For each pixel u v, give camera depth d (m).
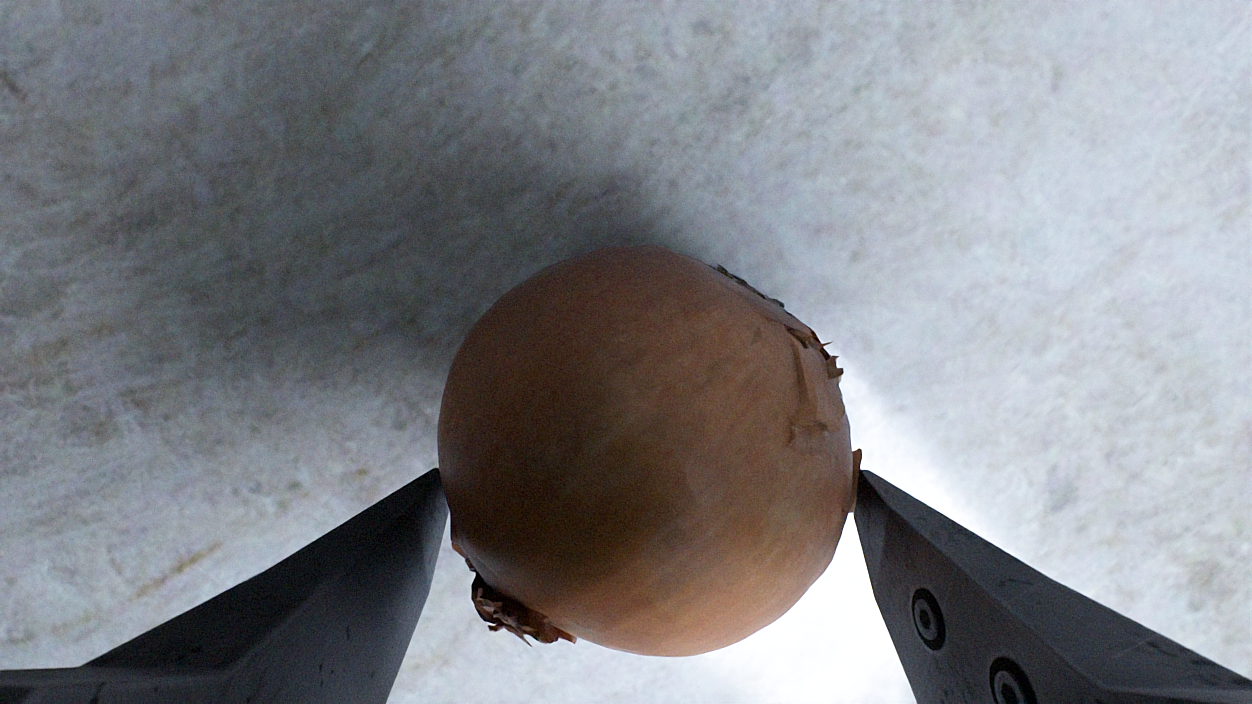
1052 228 0.157
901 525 0.102
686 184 0.158
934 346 0.161
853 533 0.167
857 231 0.158
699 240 0.160
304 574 0.089
